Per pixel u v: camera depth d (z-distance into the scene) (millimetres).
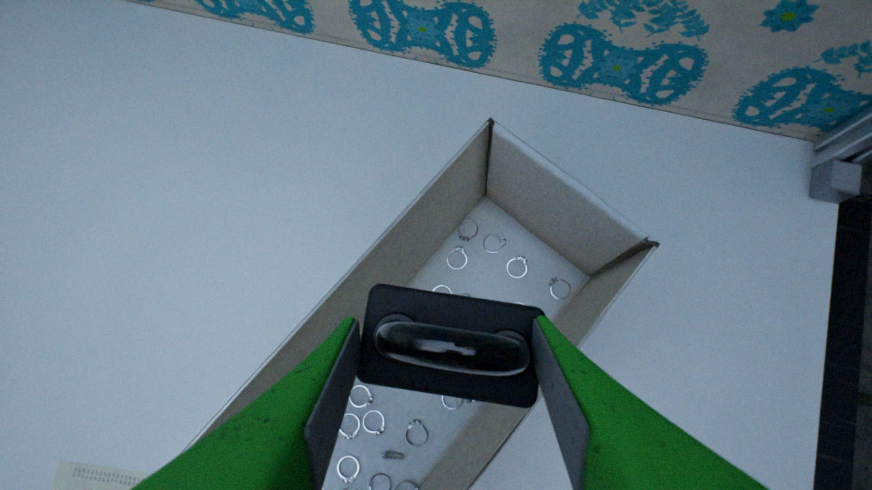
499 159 372
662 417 96
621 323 439
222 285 465
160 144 503
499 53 465
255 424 95
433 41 473
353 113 500
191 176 493
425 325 126
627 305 442
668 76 434
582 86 481
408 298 155
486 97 497
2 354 460
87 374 452
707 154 472
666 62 417
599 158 476
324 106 504
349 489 413
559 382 115
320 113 502
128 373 450
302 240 472
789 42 363
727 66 403
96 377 451
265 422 95
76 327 463
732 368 426
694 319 437
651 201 464
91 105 518
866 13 324
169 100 514
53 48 537
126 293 468
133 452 434
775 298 437
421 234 387
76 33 540
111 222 486
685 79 432
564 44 429
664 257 451
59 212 491
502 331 149
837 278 442
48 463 436
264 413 98
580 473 98
